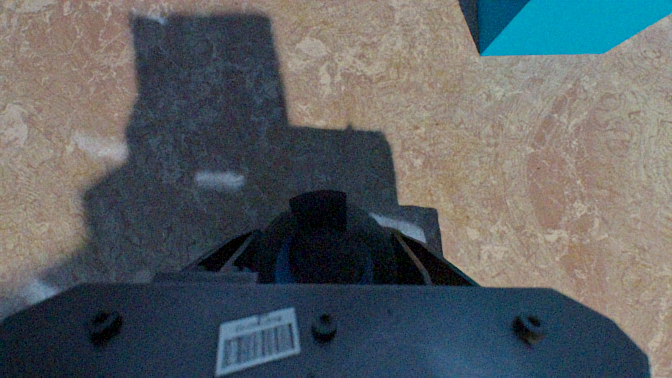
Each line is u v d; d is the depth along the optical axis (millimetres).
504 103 139
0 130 141
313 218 102
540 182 135
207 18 146
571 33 124
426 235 133
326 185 136
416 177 136
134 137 139
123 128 140
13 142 140
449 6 145
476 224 133
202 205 135
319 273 132
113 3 147
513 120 138
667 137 136
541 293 52
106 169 138
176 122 140
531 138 137
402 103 140
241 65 143
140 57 144
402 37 143
